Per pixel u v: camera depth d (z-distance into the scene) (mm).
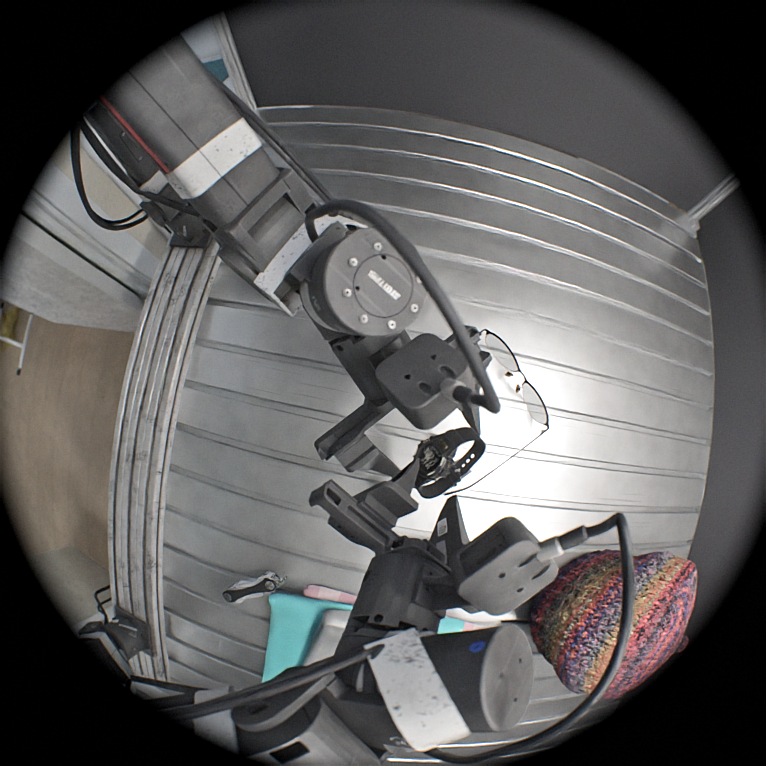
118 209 539
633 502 403
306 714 101
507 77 371
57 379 1148
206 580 387
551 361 433
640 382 429
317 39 344
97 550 1035
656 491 404
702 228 452
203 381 428
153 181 261
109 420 1124
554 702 348
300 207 225
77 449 1102
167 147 136
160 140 130
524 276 463
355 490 409
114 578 353
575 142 458
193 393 426
